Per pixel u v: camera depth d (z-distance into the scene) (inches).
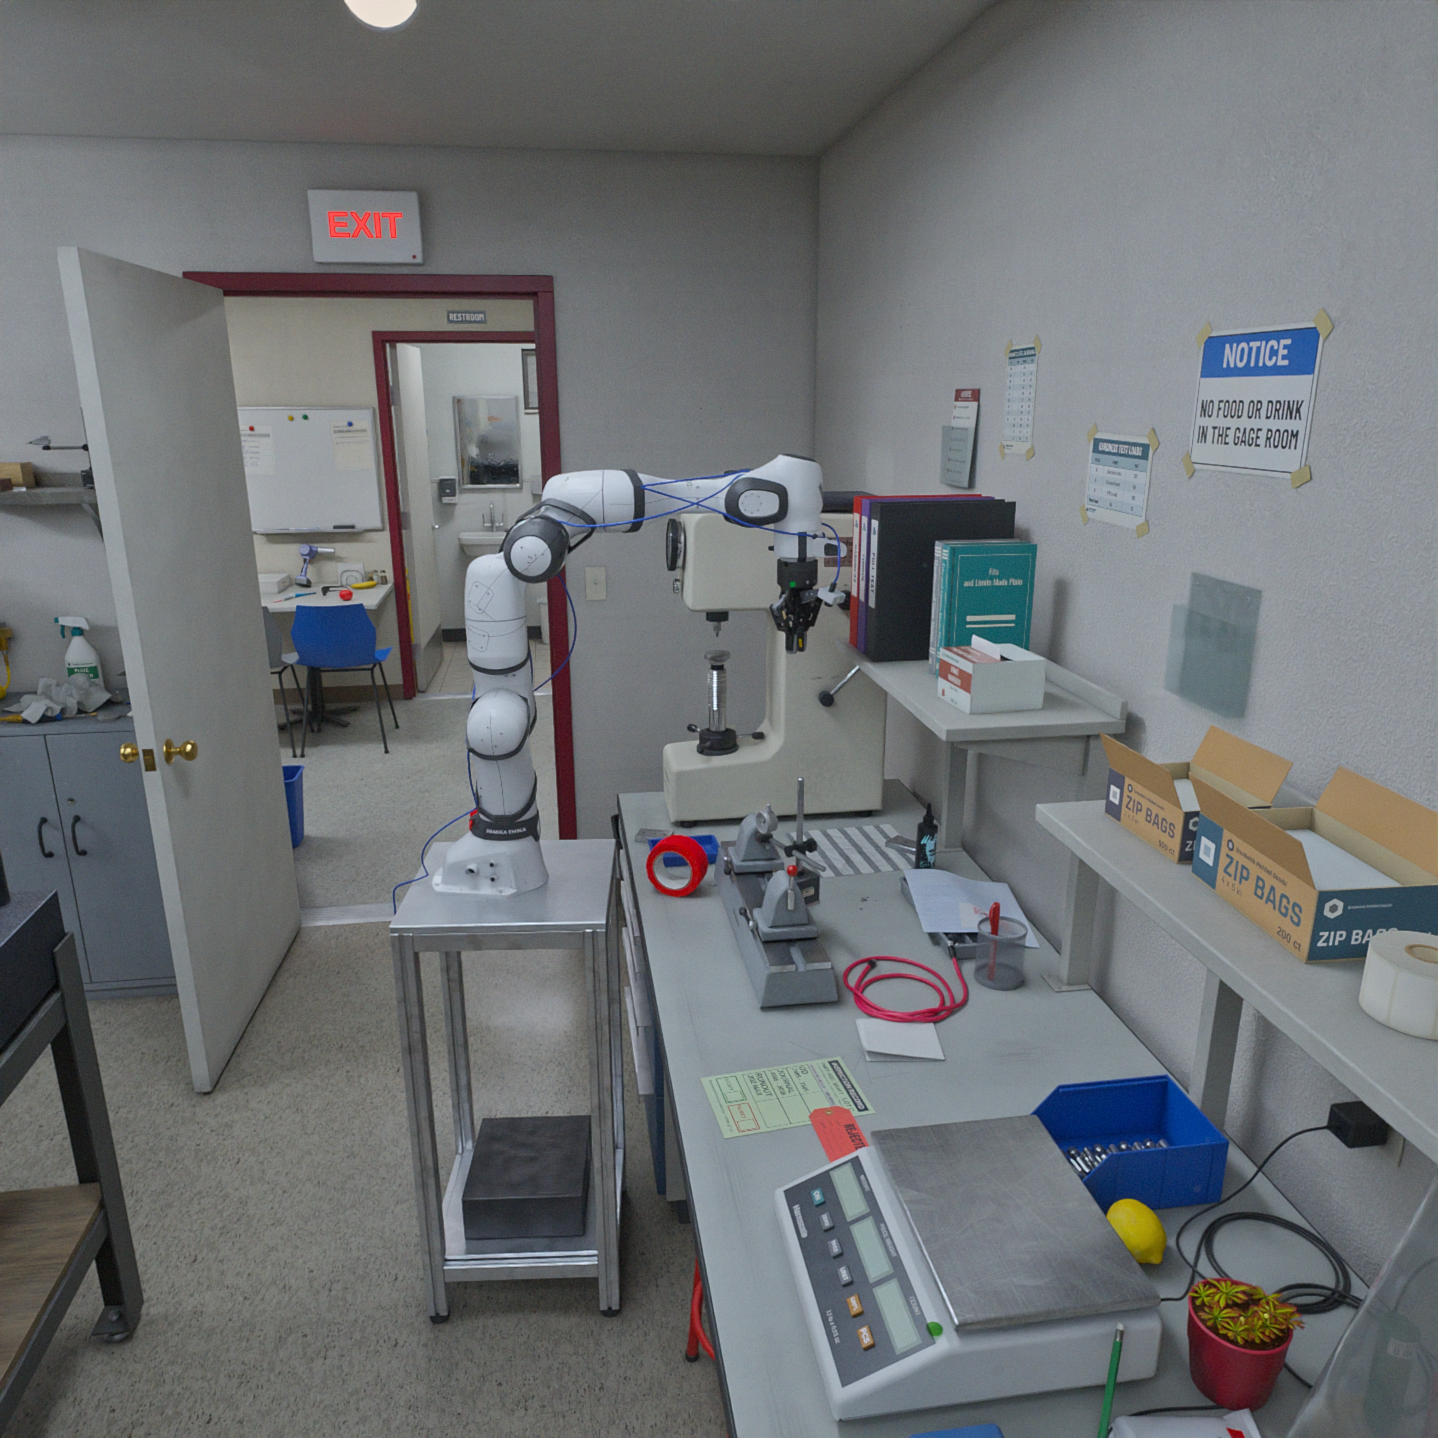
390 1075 120.50
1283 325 52.44
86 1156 84.19
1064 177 73.54
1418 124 43.96
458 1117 98.64
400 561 260.67
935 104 96.40
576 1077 120.03
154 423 108.03
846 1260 46.26
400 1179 104.46
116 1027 129.90
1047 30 74.97
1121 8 65.51
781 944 71.36
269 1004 134.71
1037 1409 42.22
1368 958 34.86
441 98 108.97
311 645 222.42
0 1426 66.82
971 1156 49.63
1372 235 46.65
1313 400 50.63
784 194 136.99
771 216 137.50
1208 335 58.35
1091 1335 41.61
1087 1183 51.31
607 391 140.62
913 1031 67.12
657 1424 79.46
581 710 152.21
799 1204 50.16
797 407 144.71
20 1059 71.28
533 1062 122.76
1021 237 80.50
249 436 247.64
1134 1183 51.73
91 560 137.35
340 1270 93.59
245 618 134.06
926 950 77.20
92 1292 91.38
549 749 231.86
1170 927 41.57
